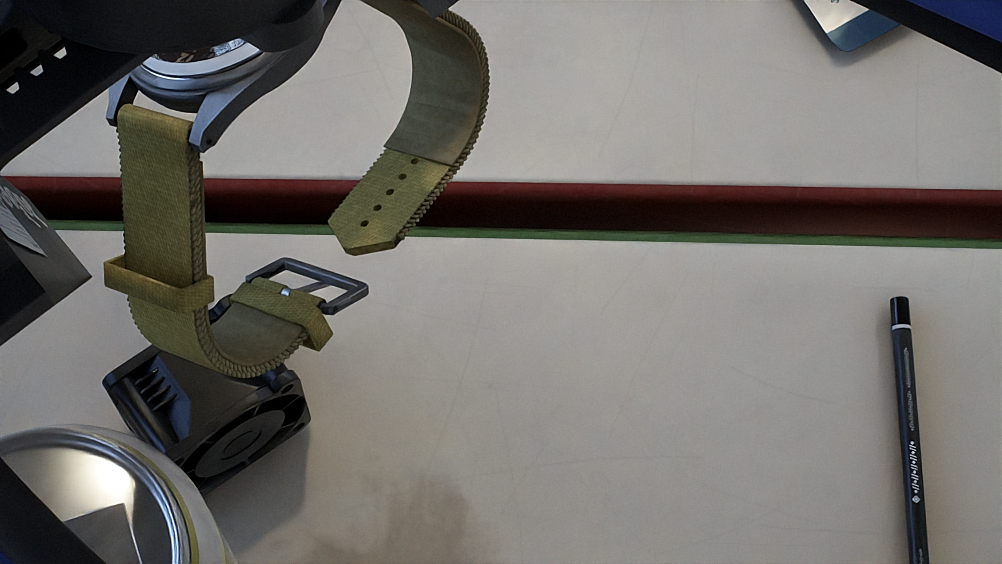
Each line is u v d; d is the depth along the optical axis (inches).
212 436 19.10
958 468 20.38
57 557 7.02
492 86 21.93
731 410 20.60
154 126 13.05
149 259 13.52
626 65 22.03
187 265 13.29
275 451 20.43
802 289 21.08
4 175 21.57
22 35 10.40
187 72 12.92
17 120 10.30
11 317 10.55
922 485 20.09
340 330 20.91
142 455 15.76
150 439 18.86
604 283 21.10
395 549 20.07
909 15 5.97
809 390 20.68
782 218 21.92
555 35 22.16
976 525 20.16
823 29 21.99
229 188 21.55
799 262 21.19
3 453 15.58
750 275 21.14
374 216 15.22
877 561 20.03
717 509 20.22
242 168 21.57
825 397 20.65
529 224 22.19
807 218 21.90
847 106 21.86
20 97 10.34
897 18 5.99
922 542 19.85
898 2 5.92
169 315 13.58
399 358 20.80
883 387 20.69
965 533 20.13
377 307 21.00
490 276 21.13
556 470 20.37
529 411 20.59
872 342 20.87
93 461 15.54
